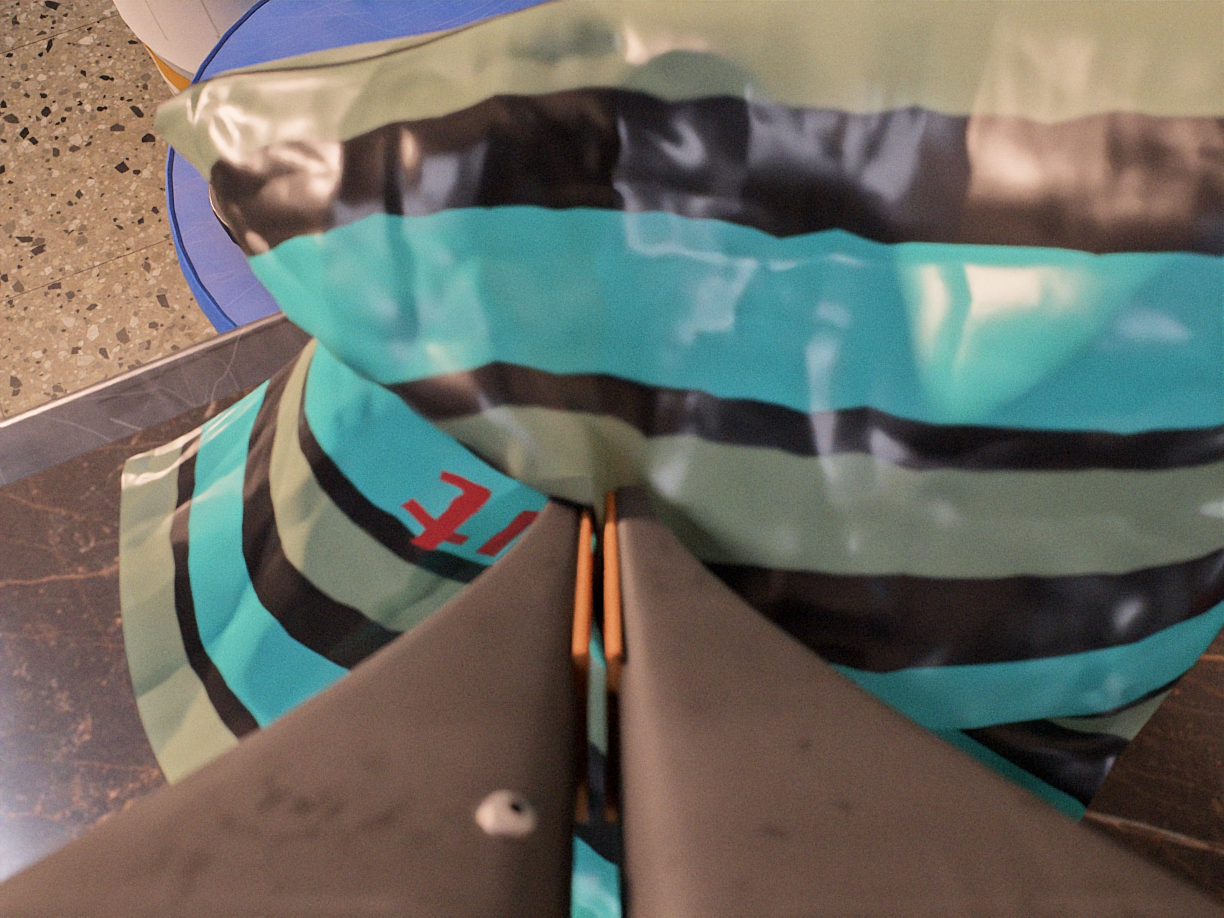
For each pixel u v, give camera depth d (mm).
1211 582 125
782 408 115
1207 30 96
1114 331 100
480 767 62
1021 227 101
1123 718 153
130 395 193
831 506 114
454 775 61
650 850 58
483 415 104
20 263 1208
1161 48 97
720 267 113
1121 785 166
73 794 164
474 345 105
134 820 57
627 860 61
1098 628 121
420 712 68
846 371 111
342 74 126
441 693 70
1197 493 112
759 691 71
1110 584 117
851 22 106
